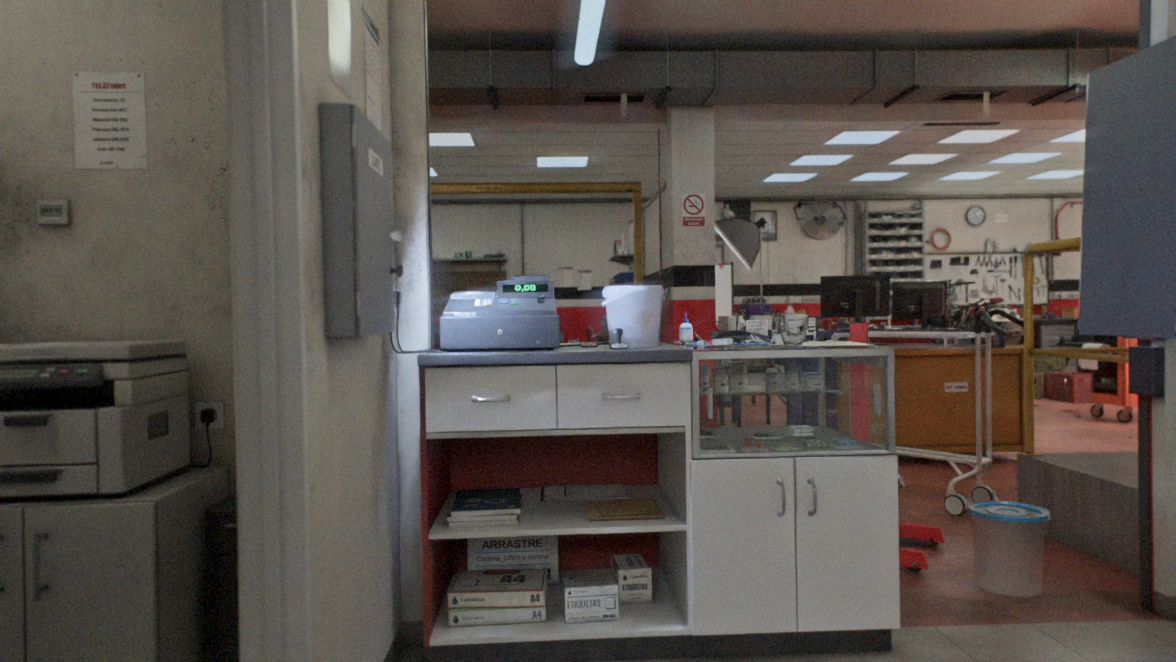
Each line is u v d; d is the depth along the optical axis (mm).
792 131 7976
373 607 2220
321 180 1762
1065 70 6746
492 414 2401
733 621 2456
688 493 2459
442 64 6438
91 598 2095
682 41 6795
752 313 12447
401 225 2618
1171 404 2786
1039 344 12155
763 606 2461
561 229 12345
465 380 2394
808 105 7510
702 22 6362
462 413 2395
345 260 1765
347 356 1965
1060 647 2578
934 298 7258
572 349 2541
